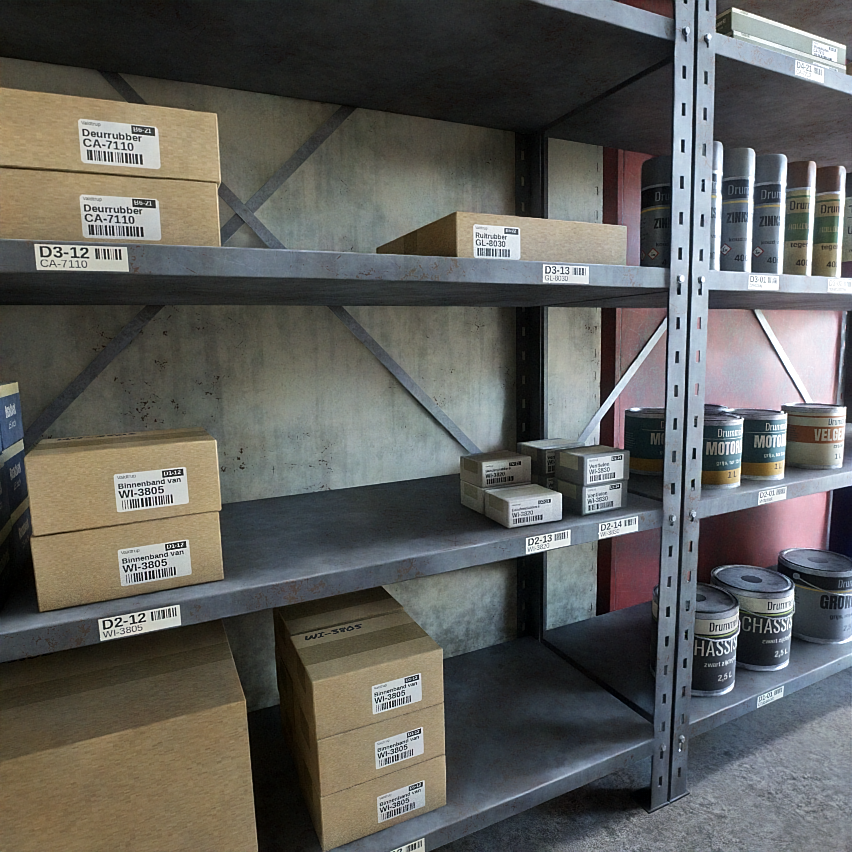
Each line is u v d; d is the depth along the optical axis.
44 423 0.868
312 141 0.988
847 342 1.695
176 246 0.565
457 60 0.845
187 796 0.661
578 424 1.309
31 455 0.563
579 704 1.041
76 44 0.765
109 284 0.619
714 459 0.989
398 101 0.984
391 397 1.109
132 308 0.906
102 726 0.633
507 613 1.283
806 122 1.110
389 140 1.051
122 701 0.679
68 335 0.873
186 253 0.569
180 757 0.653
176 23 0.725
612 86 0.942
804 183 1.006
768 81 0.929
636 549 1.429
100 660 0.772
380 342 1.087
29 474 0.559
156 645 0.809
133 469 0.601
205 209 0.600
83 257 0.532
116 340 0.896
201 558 0.641
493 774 0.875
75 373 0.882
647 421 1.101
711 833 0.906
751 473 1.053
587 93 0.968
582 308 1.278
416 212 1.088
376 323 1.079
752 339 1.526
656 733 0.937
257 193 0.960
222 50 0.797
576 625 1.336
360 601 0.938
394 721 0.767
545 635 1.294
